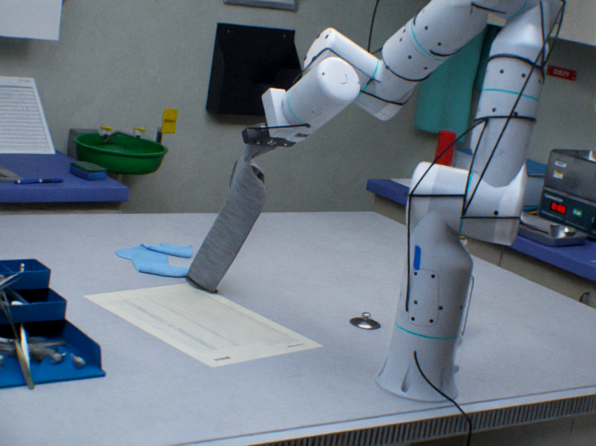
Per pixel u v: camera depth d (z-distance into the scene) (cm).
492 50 213.6
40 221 296.4
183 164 408.8
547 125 412.7
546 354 255.5
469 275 215.9
